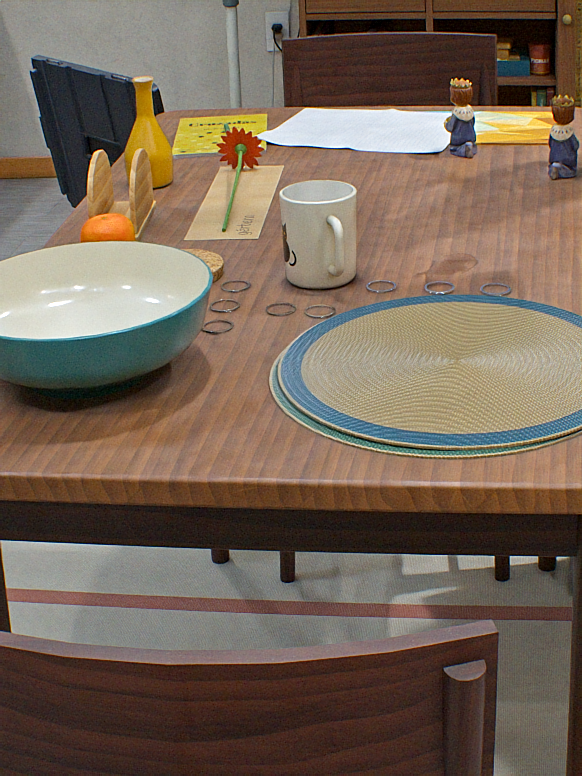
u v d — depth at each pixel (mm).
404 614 2299
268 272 1538
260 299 1466
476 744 833
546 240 1594
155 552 2513
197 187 1842
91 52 4587
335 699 814
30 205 4479
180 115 2207
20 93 4671
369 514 1179
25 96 4672
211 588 2398
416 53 2476
